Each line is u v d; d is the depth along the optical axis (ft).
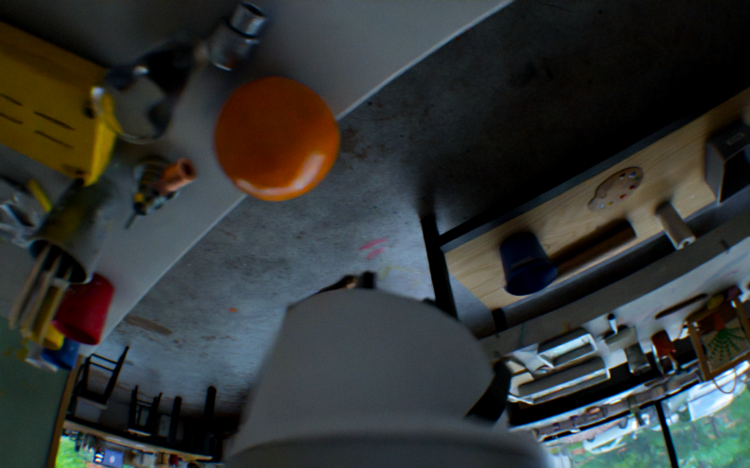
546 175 4.701
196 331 8.250
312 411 0.190
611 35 2.966
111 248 1.084
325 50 0.641
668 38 2.835
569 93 3.634
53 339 1.180
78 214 0.718
